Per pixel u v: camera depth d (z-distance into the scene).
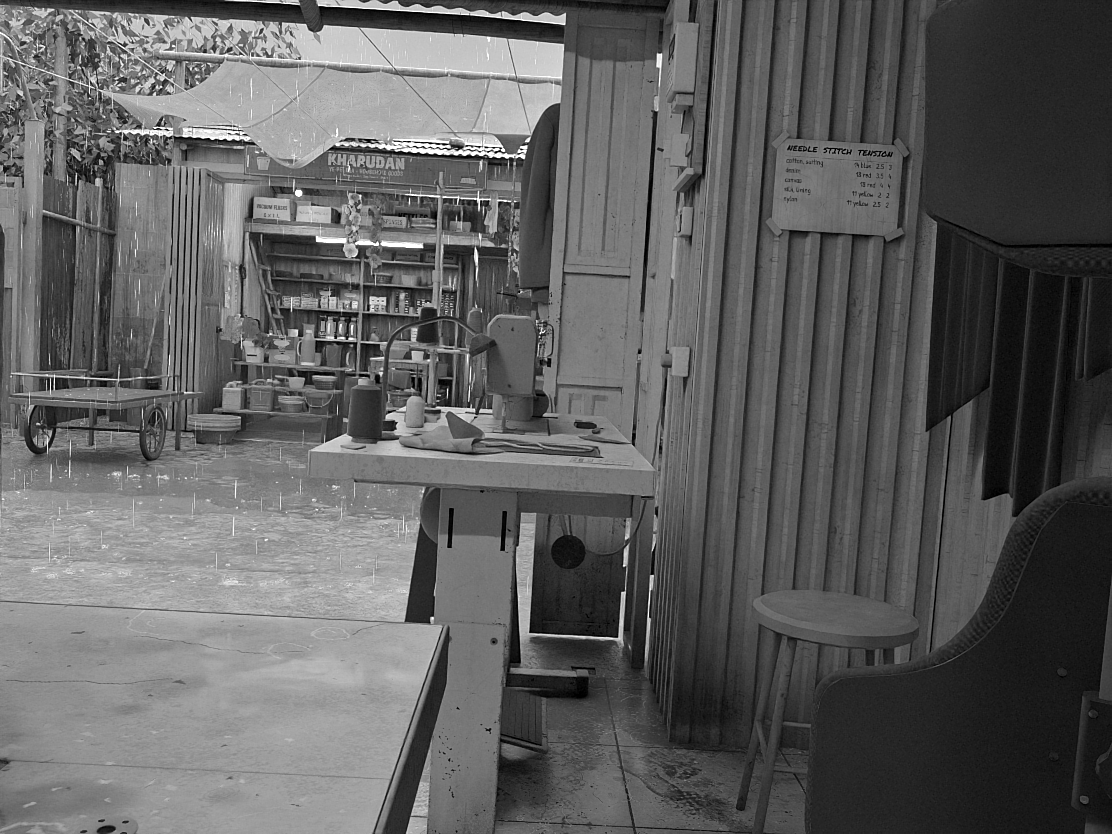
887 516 2.356
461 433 1.693
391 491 6.188
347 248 8.972
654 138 3.148
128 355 9.185
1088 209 0.665
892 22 2.266
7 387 7.684
